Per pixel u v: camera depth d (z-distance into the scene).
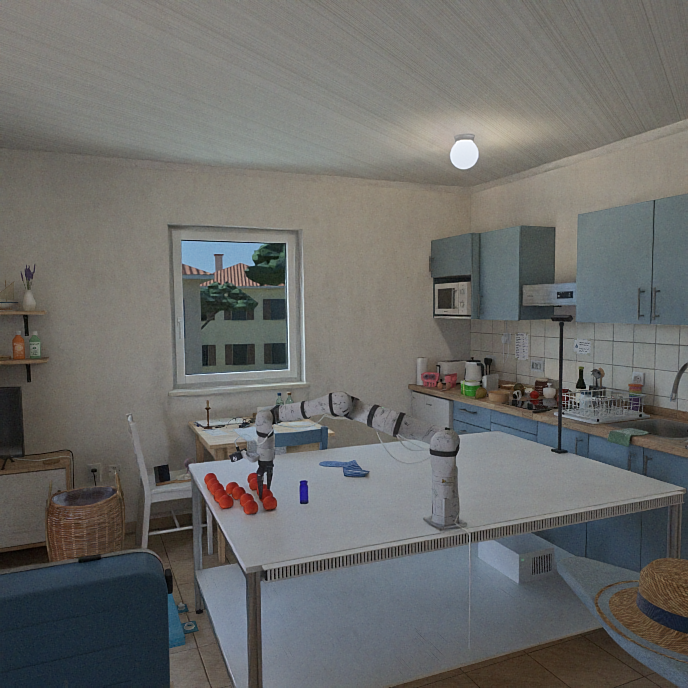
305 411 2.272
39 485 3.537
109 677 1.085
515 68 2.490
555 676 2.483
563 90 2.752
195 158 3.936
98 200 3.905
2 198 3.685
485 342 4.969
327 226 4.565
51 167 3.782
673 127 3.294
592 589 1.408
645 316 3.170
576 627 2.430
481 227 4.956
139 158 3.920
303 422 4.132
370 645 2.317
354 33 2.155
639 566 2.960
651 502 2.401
